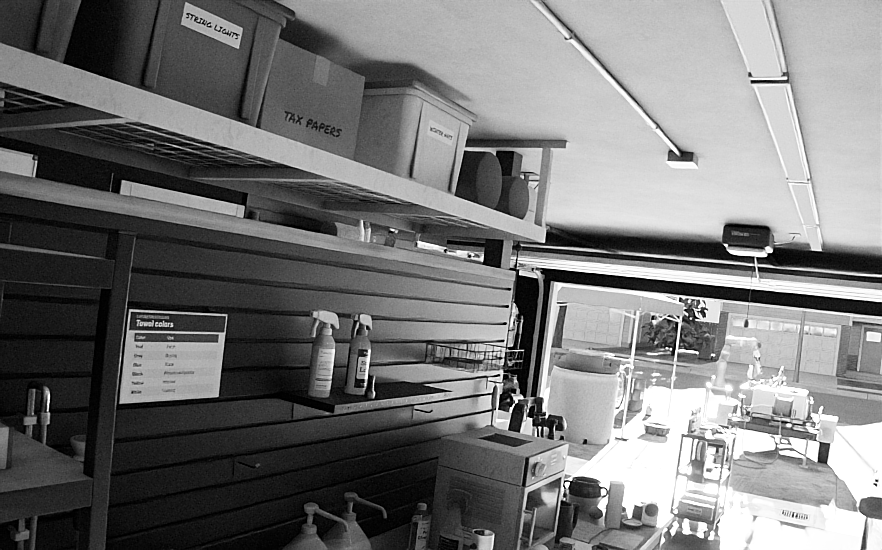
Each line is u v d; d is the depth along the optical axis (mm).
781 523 6426
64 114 1302
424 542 2497
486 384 3000
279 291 1883
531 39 1692
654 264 5602
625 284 8248
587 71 1875
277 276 1871
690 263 5451
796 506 7126
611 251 7463
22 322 1267
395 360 2393
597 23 1535
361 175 1752
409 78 2153
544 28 1609
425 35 1754
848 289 5452
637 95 2025
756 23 1323
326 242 2013
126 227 1453
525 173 3546
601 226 5482
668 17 1443
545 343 8688
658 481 7750
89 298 1391
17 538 1226
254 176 1871
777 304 7377
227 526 1779
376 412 2324
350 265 2159
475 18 1601
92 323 1401
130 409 1499
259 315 1826
